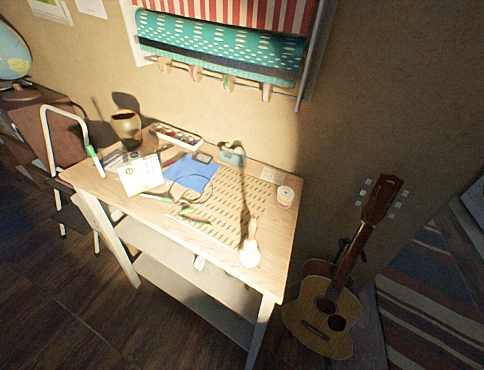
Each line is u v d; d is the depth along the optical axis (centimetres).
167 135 103.8
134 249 140.6
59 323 121.3
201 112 99.6
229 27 67.8
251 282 53.6
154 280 122.5
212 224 66.2
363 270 103.6
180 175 83.3
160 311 127.0
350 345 96.6
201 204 72.5
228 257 58.0
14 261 145.8
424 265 167.1
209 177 83.8
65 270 142.5
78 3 101.2
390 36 56.8
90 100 138.9
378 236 89.6
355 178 80.6
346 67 64.0
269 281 54.0
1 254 149.0
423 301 146.3
